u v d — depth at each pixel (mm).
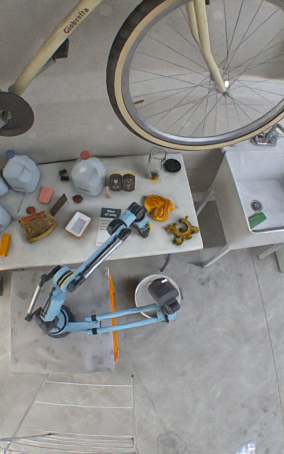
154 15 469
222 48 893
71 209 1321
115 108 727
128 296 1892
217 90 682
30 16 666
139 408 1582
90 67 916
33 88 953
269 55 925
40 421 1475
